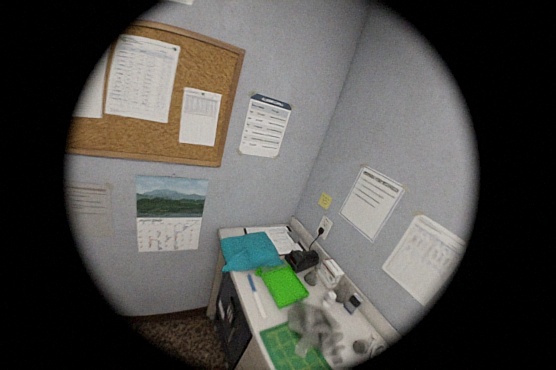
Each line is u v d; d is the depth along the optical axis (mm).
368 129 806
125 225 765
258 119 826
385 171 727
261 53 704
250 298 672
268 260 880
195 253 1014
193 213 892
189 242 955
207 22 576
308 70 822
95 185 639
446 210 525
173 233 891
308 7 687
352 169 868
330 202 969
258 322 592
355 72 876
